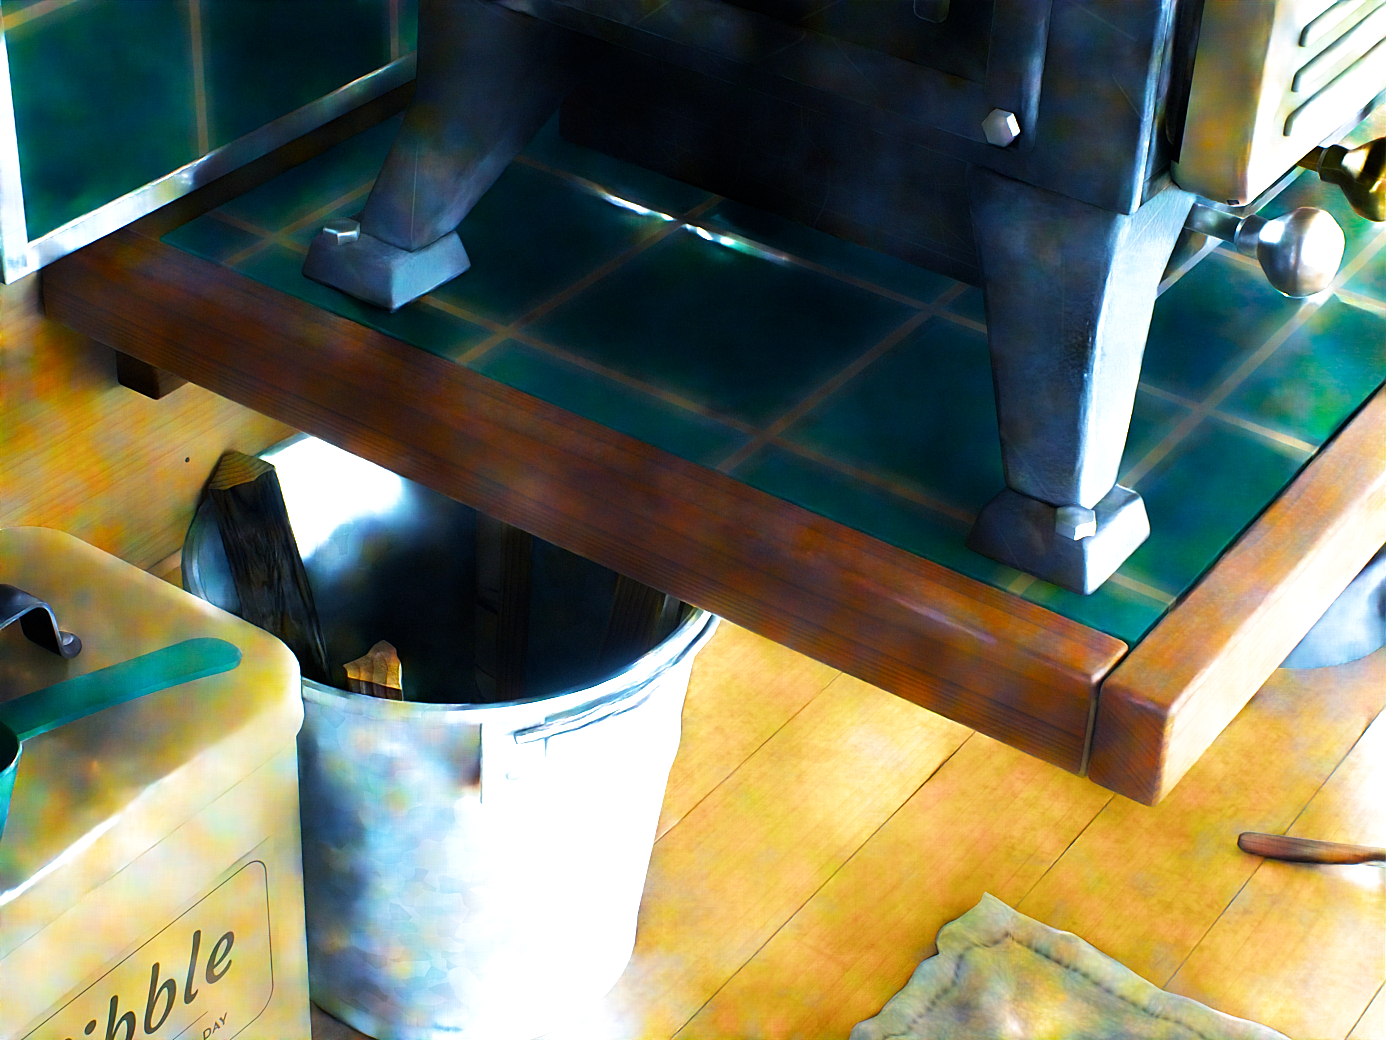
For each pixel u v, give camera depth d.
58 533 0.885
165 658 0.809
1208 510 0.776
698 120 0.840
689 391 0.817
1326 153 0.829
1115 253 0.722
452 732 0.887
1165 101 0.704
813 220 0.832
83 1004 0.792
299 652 0.986
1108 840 1.117
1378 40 0.758
